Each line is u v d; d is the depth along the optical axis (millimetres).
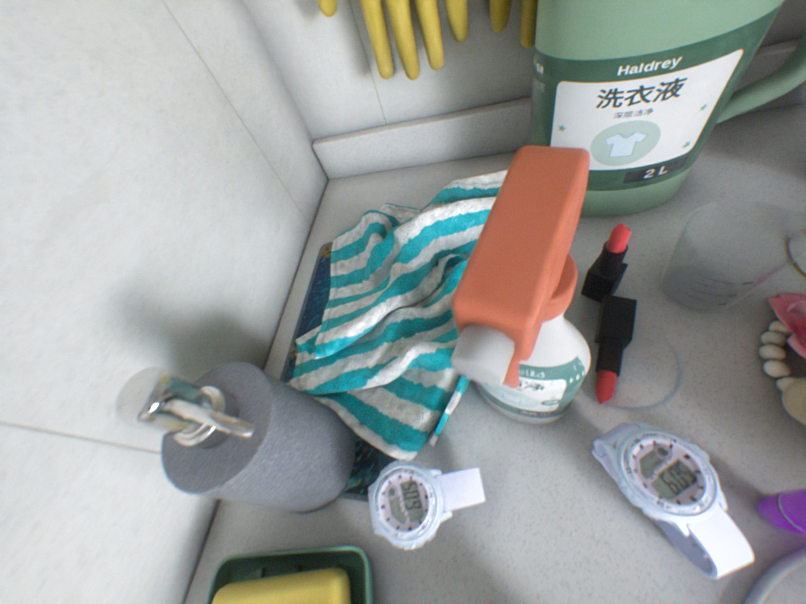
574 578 211
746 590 192
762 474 214
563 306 144
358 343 329
